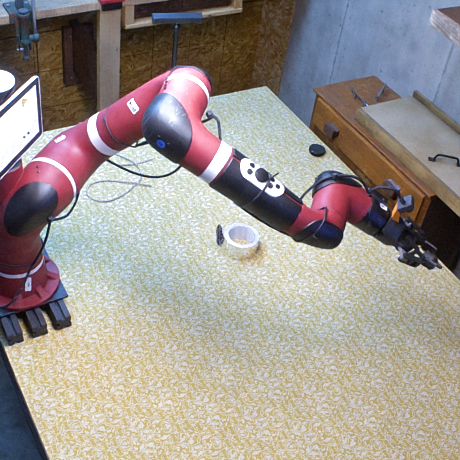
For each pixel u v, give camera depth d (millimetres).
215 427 1630
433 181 2302
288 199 1426
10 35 2897
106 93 2892
